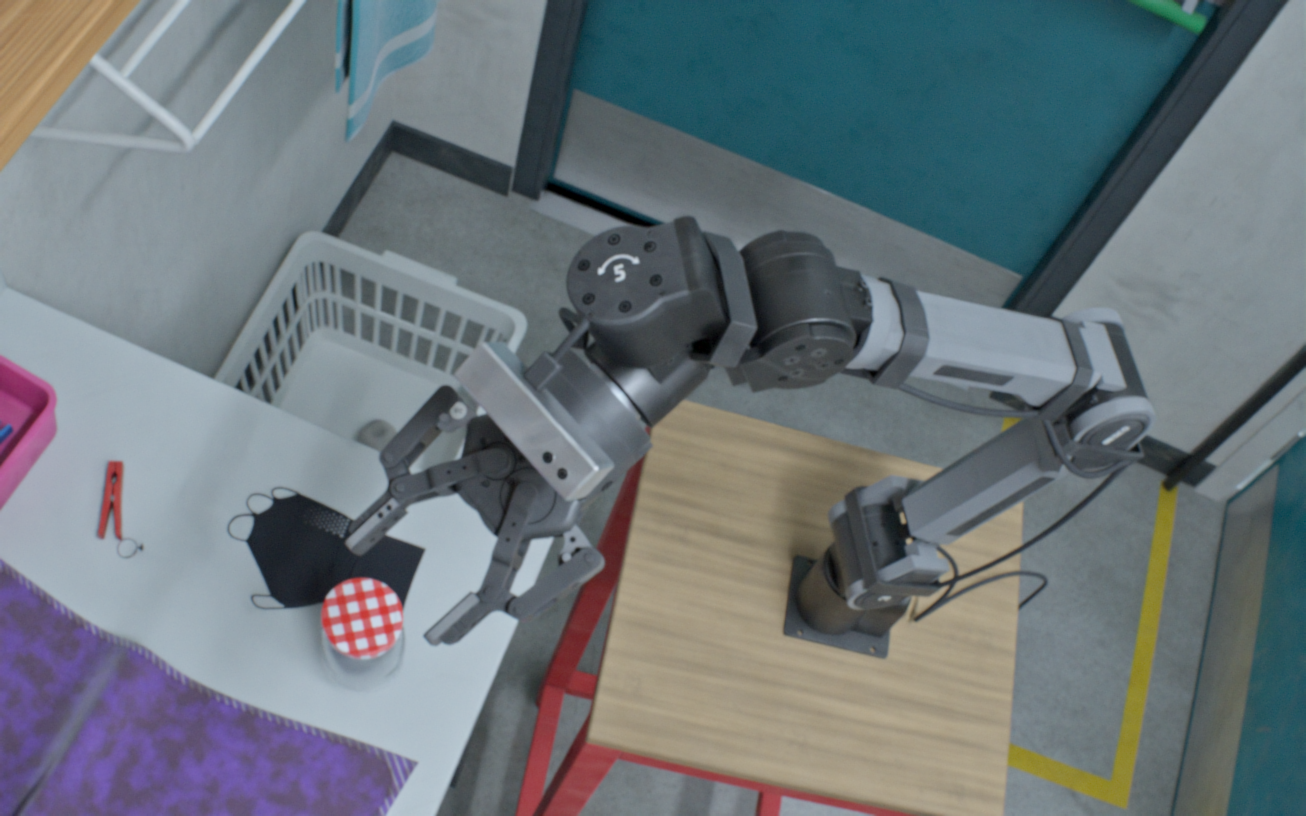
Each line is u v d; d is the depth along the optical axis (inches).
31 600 43.62
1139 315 87.91
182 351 74.29
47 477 46.09
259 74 68.81
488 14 86.42
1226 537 96.75
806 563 48.62
